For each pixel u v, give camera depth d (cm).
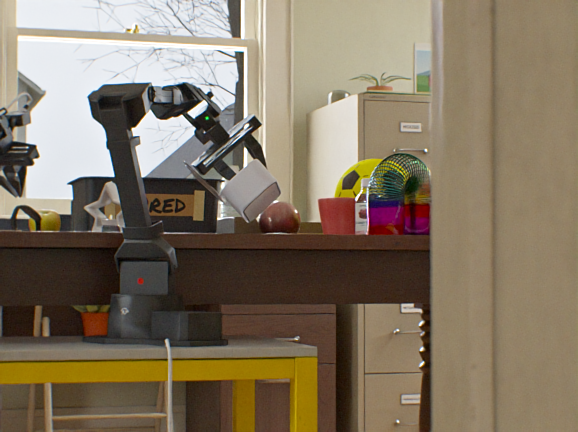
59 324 477.5
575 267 54.8
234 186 246.3
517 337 59.8
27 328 474.3
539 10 58.1
